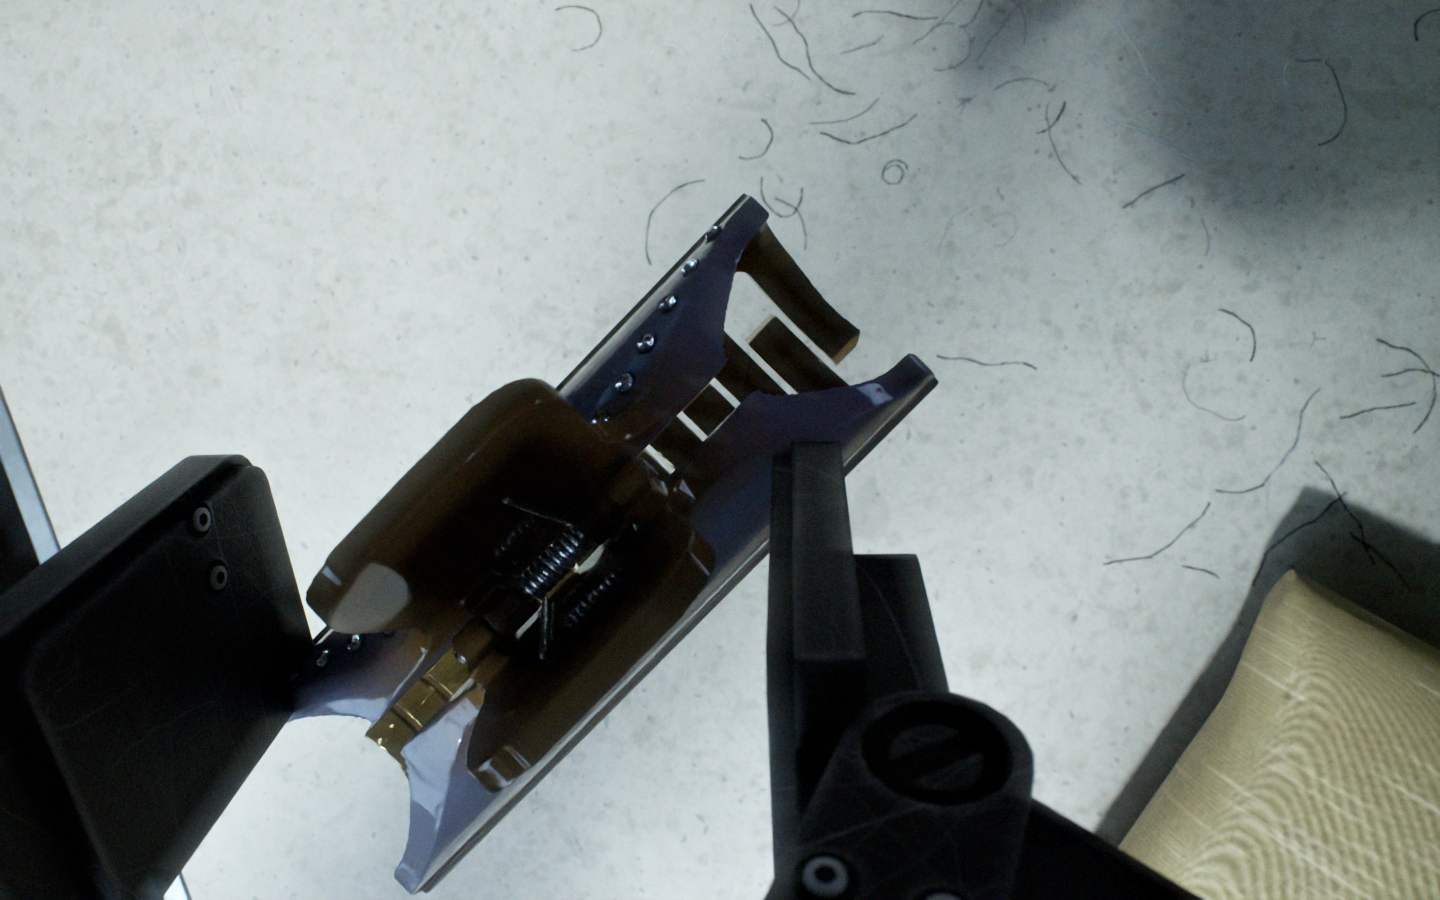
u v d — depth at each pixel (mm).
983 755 61
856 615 70
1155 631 313
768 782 332
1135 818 315
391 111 346
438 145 344
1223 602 310
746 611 332
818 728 68
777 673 69
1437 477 300
